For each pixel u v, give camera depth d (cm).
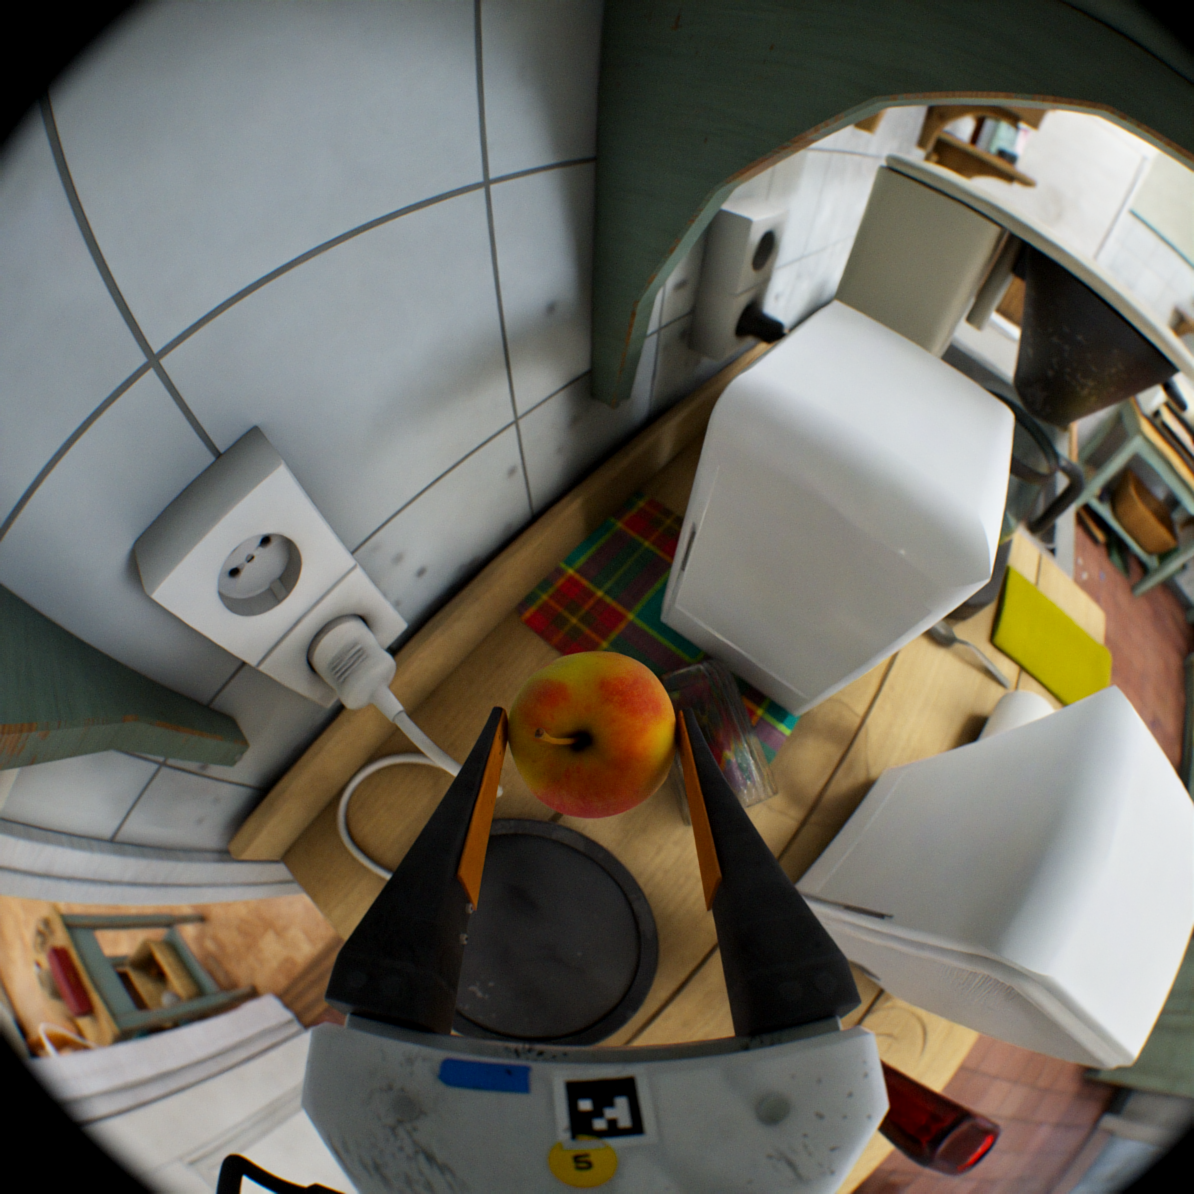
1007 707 31.5
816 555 20.4
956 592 16.1
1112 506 161.0
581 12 9.3
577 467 37.6
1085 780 11.5
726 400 18.1
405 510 24.3
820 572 21.0
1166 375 14.8
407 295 15.8
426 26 6.6
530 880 26.9
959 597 16.4
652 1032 23.0
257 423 13.6
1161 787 10.1
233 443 13.1
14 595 5.9
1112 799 10.2
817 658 26.1
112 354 6.8
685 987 24.9
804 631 25.2
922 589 17.2
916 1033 21.7
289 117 6.5
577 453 36.2
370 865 26.5
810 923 8.1
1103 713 12.8
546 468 34.0
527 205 16.9
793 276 47.7
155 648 13.4
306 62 5.2
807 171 32.6
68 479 7.1
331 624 19.3
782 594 24.2
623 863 29.3
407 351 17.9
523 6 7.8
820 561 20.5
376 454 20.2
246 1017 54.7
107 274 5.1
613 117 14.7
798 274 48.5
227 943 75.0
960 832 16.8
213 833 20.9
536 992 23.0
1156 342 12.3
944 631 39.5
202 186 6.0
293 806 24.6
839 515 17.7
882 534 16.9
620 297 24.0
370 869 27.0
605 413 35.8
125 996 28.8
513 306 21.1
